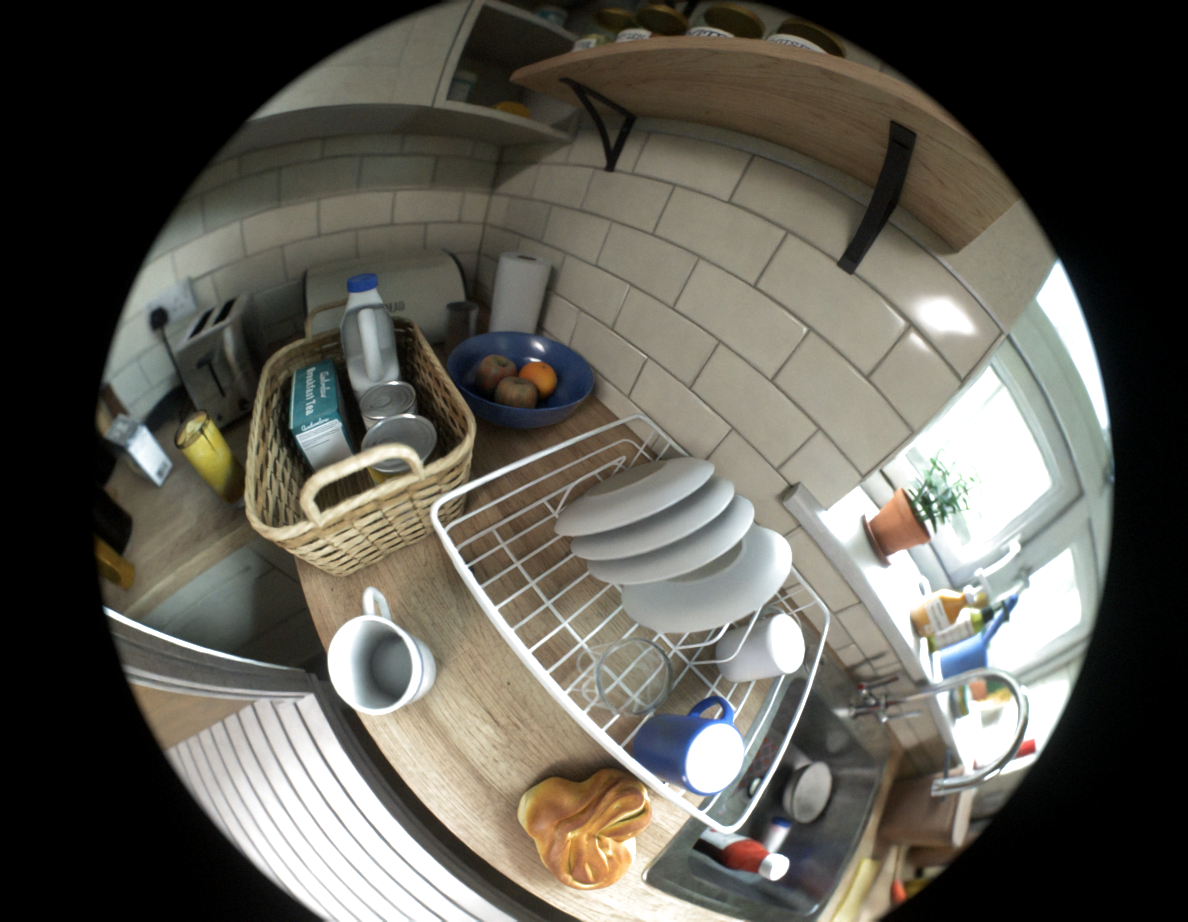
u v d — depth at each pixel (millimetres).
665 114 194
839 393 292
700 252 329
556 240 484
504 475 418
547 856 125
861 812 190
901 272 159
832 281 231
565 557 375
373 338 256
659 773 183
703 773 159
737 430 431
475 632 280
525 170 421
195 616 152
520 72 120
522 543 365
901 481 447
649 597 271
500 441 454
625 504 251
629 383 542
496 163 445
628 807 176
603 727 242
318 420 230
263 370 192
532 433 488
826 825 221
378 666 210
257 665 159
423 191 402
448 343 525
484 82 193
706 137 204
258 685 140
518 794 184
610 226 397
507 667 269
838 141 86
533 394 446
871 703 298
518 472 430
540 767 210
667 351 454
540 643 278
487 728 221
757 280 301
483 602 196
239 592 250
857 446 299
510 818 162
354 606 237
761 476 431
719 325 372
